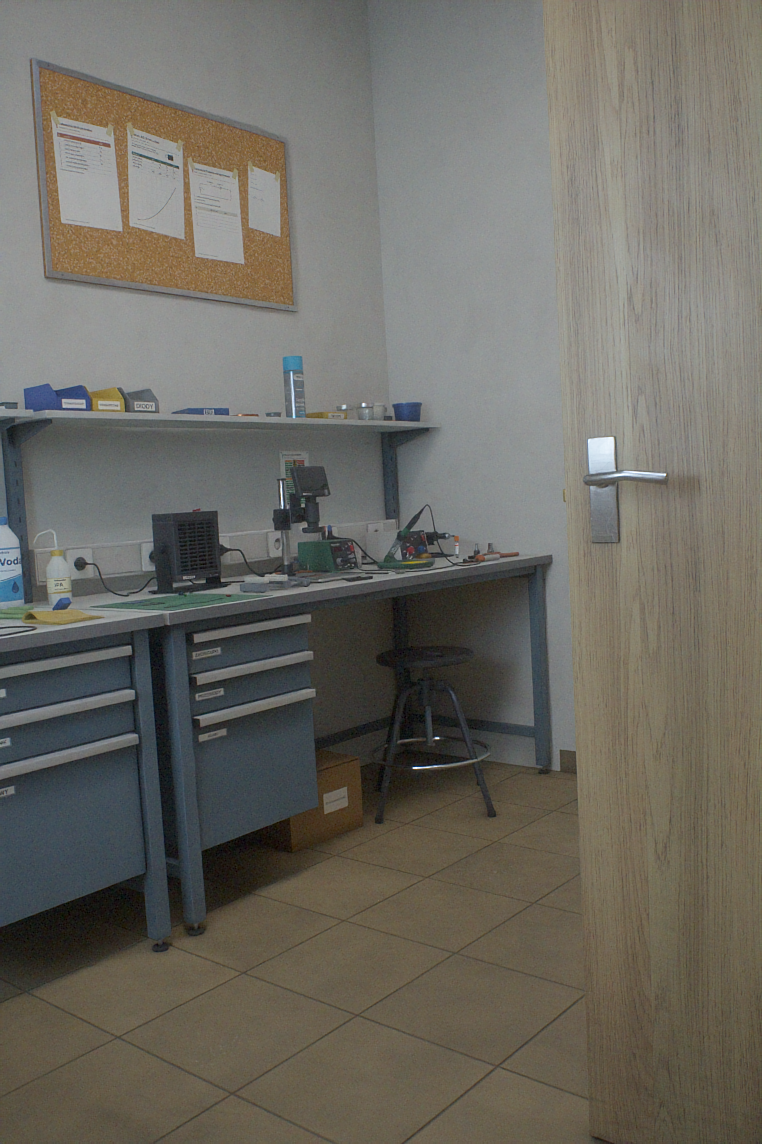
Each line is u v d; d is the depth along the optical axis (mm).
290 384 3308
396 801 3430
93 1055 1909
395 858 2887
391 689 4046
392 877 2743
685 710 1417
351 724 3865
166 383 3186
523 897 2556
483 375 3731
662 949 1473
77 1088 1799
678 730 1426
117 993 2156
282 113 3557
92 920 2555
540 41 3450
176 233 3192
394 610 4019
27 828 2101
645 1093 1511
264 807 2616
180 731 2386
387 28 3850
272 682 2635
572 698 3625
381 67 3886
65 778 2169
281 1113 1695
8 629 2157
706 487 1369
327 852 2967
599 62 1399
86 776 2209
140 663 2298
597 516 1465
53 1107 1742
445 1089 1740
